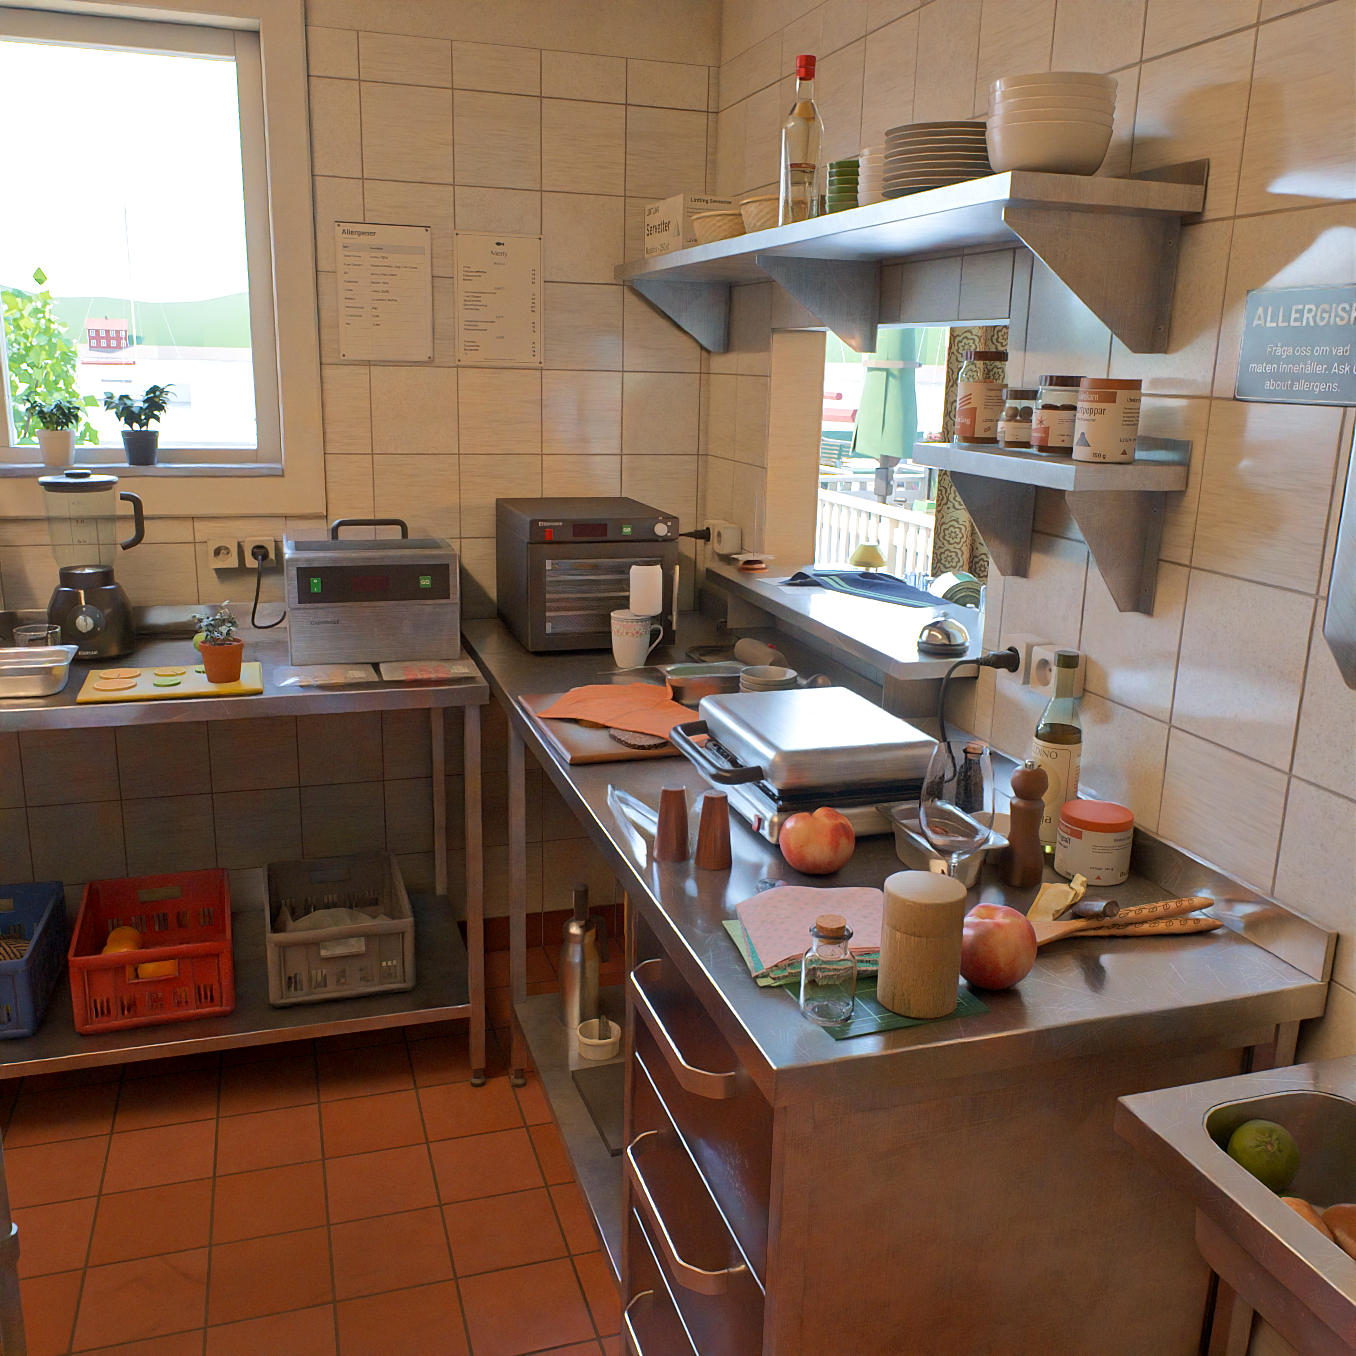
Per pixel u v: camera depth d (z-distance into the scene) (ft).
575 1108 7.540
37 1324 6.633
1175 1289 4.797
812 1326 4.286
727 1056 4.438
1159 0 5.005
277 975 8.510
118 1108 8.533
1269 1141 3.753
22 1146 8.107
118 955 8.115
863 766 5.454
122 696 7.515
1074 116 4.775
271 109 8.819
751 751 5.565
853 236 6.045
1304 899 4.532
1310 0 4.299
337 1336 6.609
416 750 10.272
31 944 8.215
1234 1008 4.309
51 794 9.485
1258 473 4.635
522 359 9.769
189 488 9.245
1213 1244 3.733
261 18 8.674
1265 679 4.654
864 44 7.406
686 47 9.612
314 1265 7.114
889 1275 4.337
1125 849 5.182
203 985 8.506
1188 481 4.989
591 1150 7.143
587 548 8.799
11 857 9.507
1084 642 5.688
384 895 9.941
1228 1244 3.669
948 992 4.067
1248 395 4.649
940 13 6.583
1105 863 5.163
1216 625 4.882
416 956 9.393
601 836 5.720
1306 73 4.330
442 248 9.404
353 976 8.710
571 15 9.306
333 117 8.968
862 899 4.724
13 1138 8.181
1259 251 4.574
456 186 9.331
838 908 4.652
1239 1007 4.315
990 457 5.379
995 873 5.298
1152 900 5.067
